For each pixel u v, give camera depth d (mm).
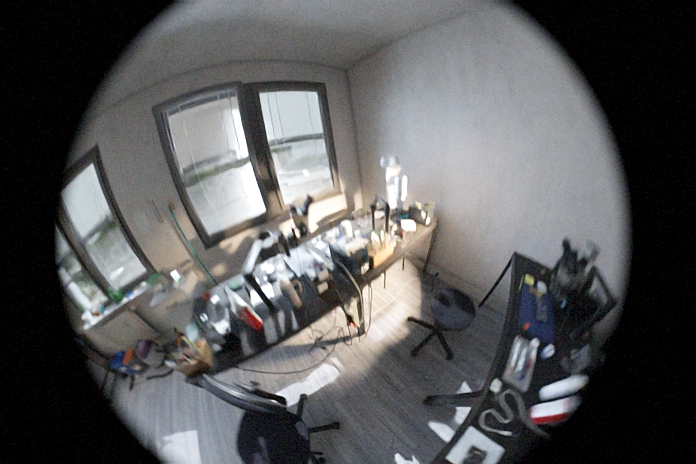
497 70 293
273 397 397
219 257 1224
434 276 1544
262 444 216
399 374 785
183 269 979
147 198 584
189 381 268
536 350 192
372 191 1936
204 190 911
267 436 258
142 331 562
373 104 1252
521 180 551
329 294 732
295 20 355
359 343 1068
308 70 989
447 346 791
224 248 1237
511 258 699
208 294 757
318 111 1283
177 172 683
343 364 925
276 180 1337
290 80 961
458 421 347
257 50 553
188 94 439
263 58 684
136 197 498
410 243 1006
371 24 454
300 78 999
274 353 1016
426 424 414
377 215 1476
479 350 718
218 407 481
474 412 163
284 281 598
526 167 485
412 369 793
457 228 1165
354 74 1165
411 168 1320
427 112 899
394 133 1268
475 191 899
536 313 299
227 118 763
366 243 1085
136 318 534
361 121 1504
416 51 593
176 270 805
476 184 869
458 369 670
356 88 1273
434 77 662
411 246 1010
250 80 759
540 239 523
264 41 480
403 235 1065
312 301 703
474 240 1050
